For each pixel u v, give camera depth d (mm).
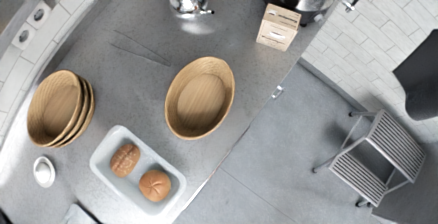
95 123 779
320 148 1666
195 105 782
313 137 1675
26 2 262
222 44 811
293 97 1708
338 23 1107
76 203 746
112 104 787
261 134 1677
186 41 812
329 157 1659
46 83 652
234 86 721
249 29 818
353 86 1489
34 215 735
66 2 658
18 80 660
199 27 819
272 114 1693
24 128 776
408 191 1217
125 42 813
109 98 789
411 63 920
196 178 760
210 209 1617
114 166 715
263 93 792
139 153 748
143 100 789
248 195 1629
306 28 820
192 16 775
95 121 780
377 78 1235
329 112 1696
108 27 821
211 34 815
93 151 768
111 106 786
